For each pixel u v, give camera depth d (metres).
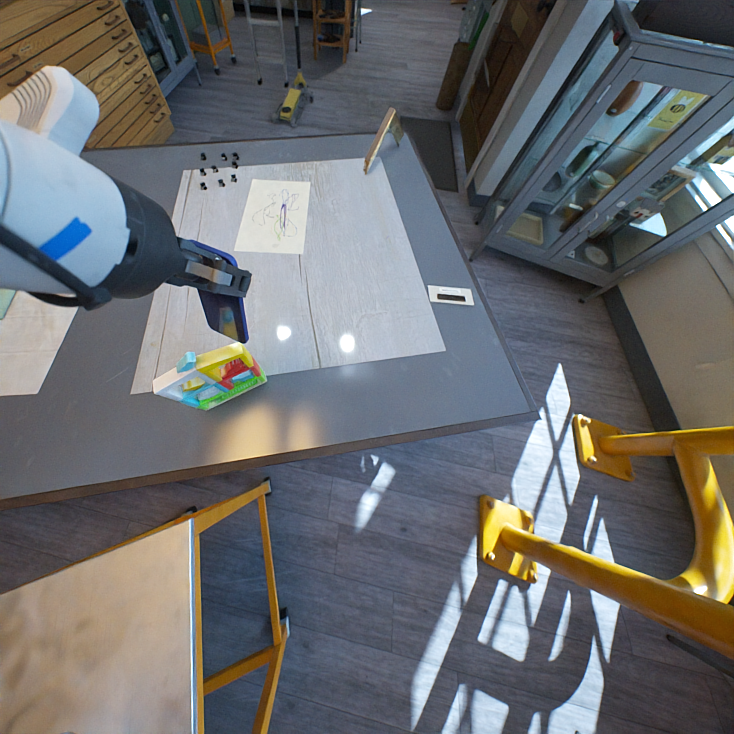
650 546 1.112
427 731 0.871
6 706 0.366
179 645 0.396
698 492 0.890
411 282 0.691
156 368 0.569
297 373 0.572
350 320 0.634
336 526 1.121
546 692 0.916
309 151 0.961
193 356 0.367
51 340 0.595
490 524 1.111
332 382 0.564
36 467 0.480
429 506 1.161
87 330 0.609
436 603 1.016
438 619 0.996
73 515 1.120
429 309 0.653
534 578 1.018
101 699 0.371
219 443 0.504
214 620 0.982
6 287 0.122
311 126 2.602
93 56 1.689
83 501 1.144
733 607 0.491
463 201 2.122
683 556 1.098
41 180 0.111
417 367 0.584
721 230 1.183
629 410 1.374
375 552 1.084
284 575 1.045
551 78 1.386
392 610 1.004
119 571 0.434
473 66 2.469
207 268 0.208
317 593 1.022
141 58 2.029
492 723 0.882
